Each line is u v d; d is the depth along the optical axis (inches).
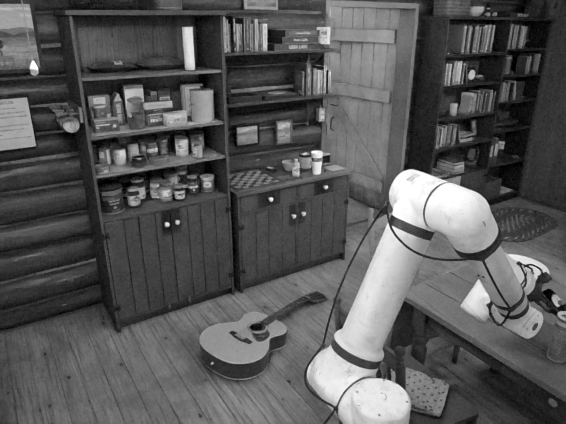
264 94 132.99
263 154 148.06
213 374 106.50
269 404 98.15
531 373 64.36
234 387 102.72
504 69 190.44
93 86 112.14
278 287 141.48
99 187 111.24
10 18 99.25
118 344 116.20
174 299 126.82
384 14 174.20
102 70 105.94
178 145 119.25
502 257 50.83
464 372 107.05
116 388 102.17
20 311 122.08
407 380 78.16
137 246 115.98
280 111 145.21
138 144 118.00
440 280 87.75
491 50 173.71
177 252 122.64
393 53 174.76
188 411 96.26
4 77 104.19
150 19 114.18
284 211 137.30
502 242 170.35
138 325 123.55
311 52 132.40
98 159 118.16
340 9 192.49
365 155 197.93
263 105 141.04
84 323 124.18
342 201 148.68
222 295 137.28
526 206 203.67
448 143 177.83
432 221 48.48
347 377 53.05
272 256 140.38
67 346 115.29
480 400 99.01
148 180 123.96
